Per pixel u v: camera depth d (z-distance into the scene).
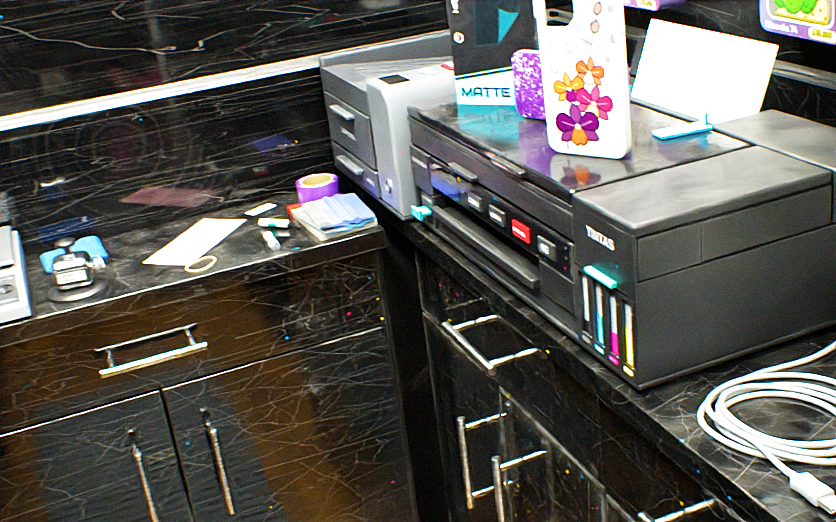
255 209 1.401
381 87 1.178
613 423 0.885
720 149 0.892
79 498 1.258
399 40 1.420
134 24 1.302
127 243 1.339
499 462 1.102
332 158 1.462
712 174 0.837
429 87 1.187
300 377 1.319
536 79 1.022
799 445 0.717
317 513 1.399
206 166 1.397
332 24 1.398
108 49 1.300
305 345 1.307
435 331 1.291
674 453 0.767
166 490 1.300
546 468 1.057
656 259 0.775
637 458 0.859
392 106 1.168
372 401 1.373
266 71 1.396
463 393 1.249
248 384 1.294
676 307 0.798
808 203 0.815
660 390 0.821
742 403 0.790
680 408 0.794
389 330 1.369
